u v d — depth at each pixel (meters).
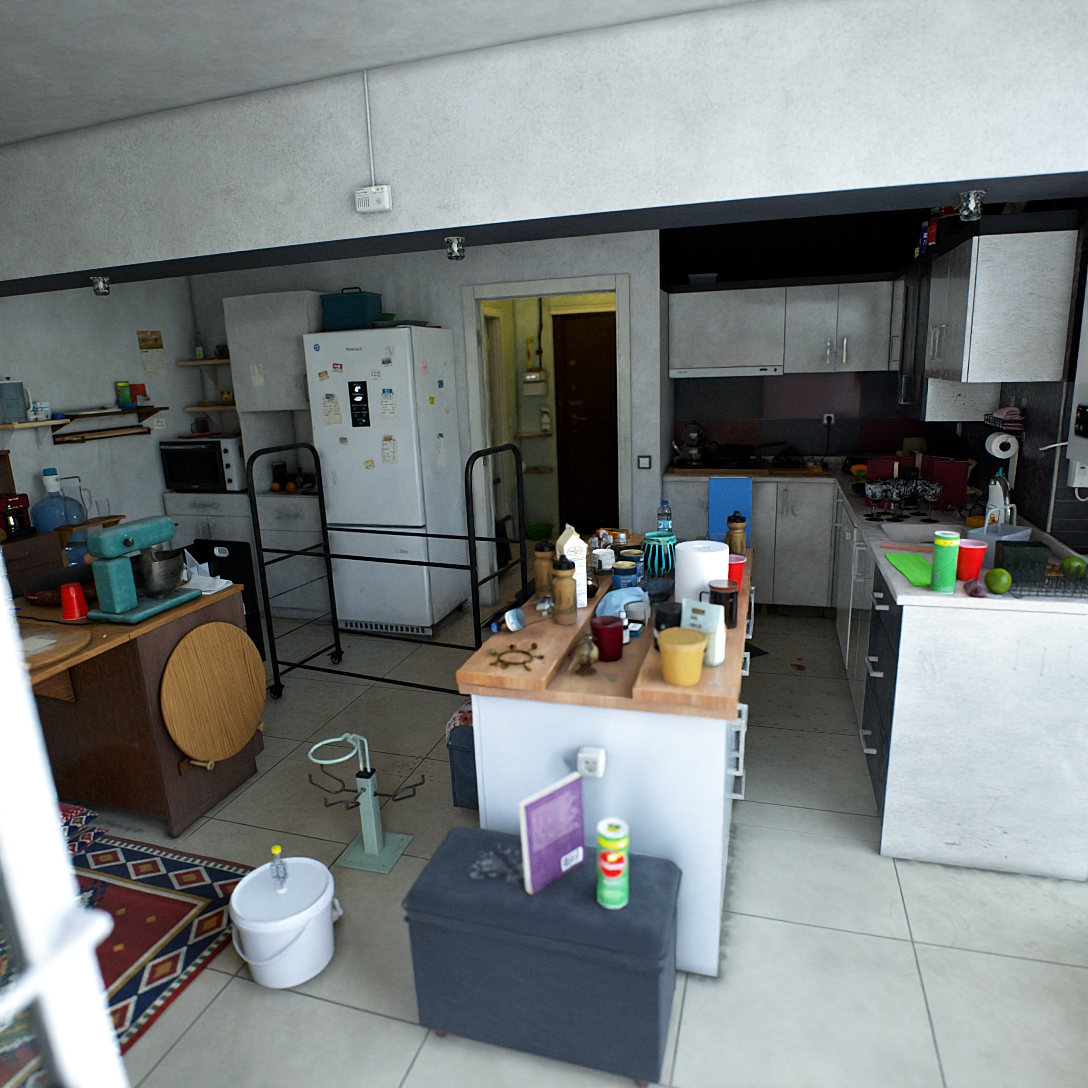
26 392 4.015
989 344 2.568
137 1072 1.688
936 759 2.228
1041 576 2.050
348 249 2.826
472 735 2.541
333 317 4.254
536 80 2.292
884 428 4.674
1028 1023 1.719
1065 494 2.562
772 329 4.437
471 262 4.507
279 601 4.853
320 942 1.963
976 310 2.555
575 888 1.636
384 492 4.274
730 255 4.698
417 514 4.244
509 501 6.711
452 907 1.623
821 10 2.020
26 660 2.126
